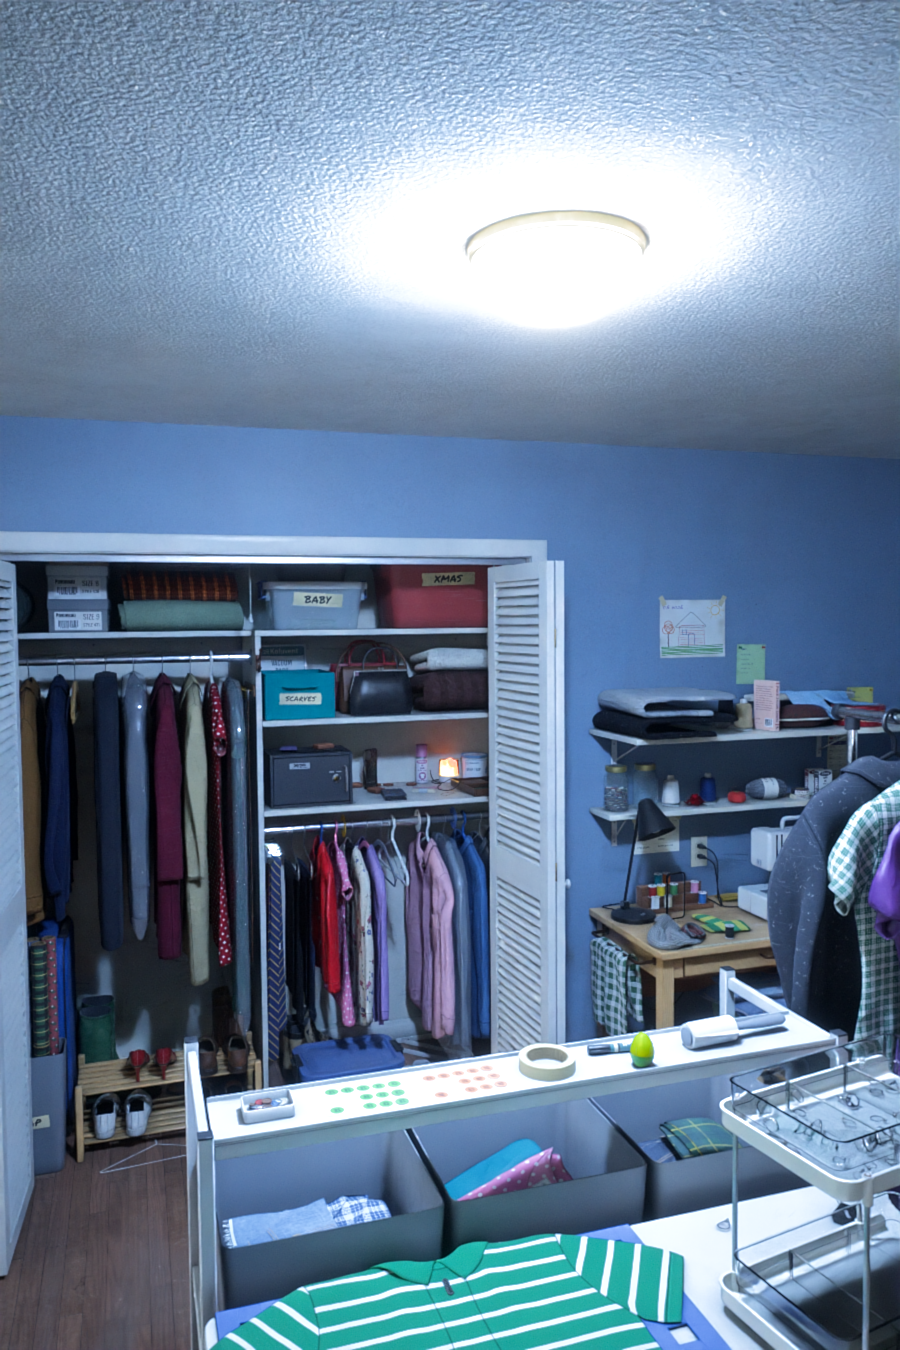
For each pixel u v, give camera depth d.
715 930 3.323
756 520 3.778
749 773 3.819
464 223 1.562
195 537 3.139
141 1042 3.954
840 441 3.554
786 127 1.265
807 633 3.871
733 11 1.021
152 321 2.056
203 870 3.395
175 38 1.059
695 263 1.749
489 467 3.444
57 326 2.085
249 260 1.714
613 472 3.588
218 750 3.445
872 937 1.987
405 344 2.246
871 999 1.994
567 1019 3.630
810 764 3.902
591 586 3.582
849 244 1.666
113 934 3.308
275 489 3.225
